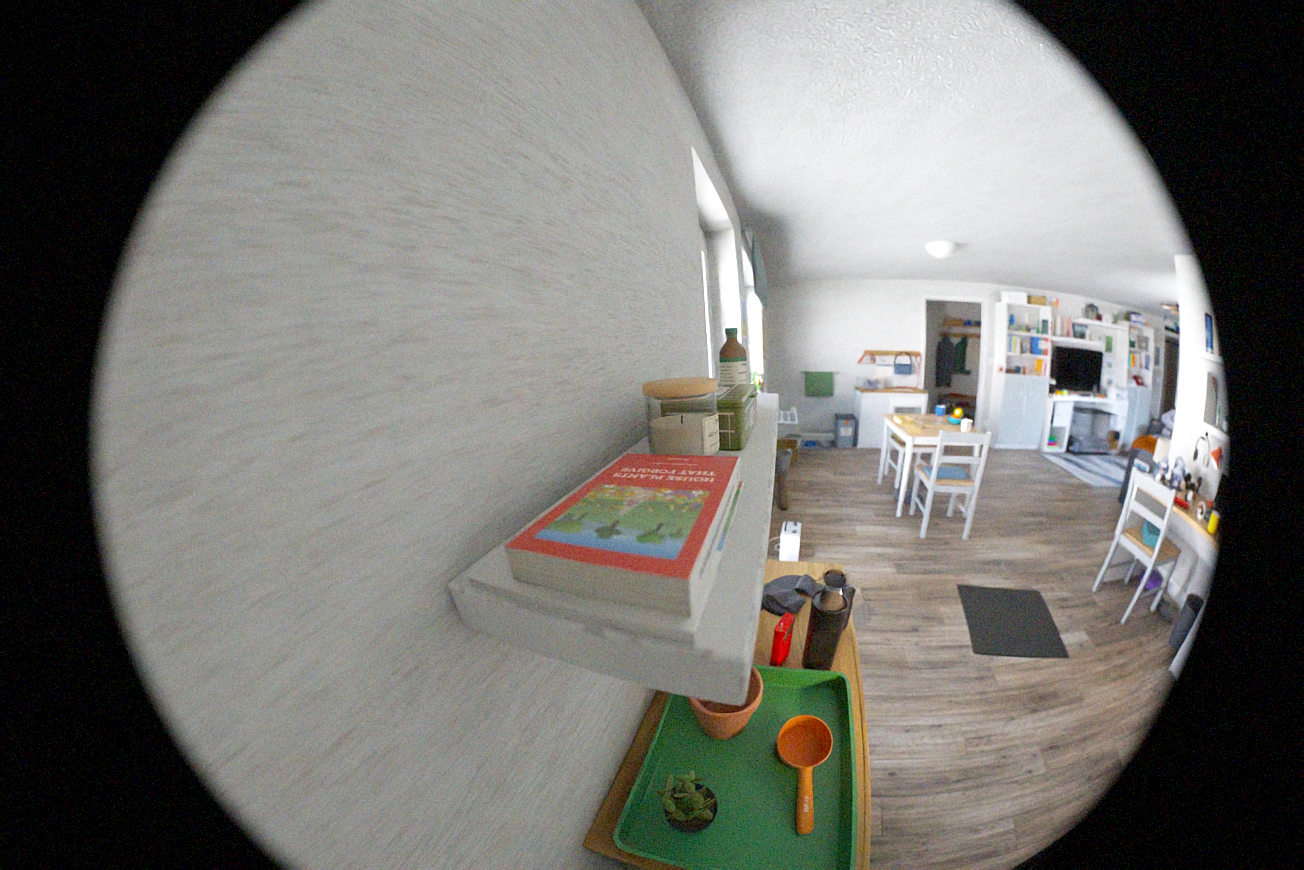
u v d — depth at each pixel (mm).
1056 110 380
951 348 5041
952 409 5377
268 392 110
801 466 3977
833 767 411
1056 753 558
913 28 372
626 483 274
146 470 52
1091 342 2805
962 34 316
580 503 243
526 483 296
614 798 408
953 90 550
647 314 553
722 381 780
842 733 462
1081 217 954
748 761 453
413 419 192
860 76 623
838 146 1054
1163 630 583
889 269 3353
